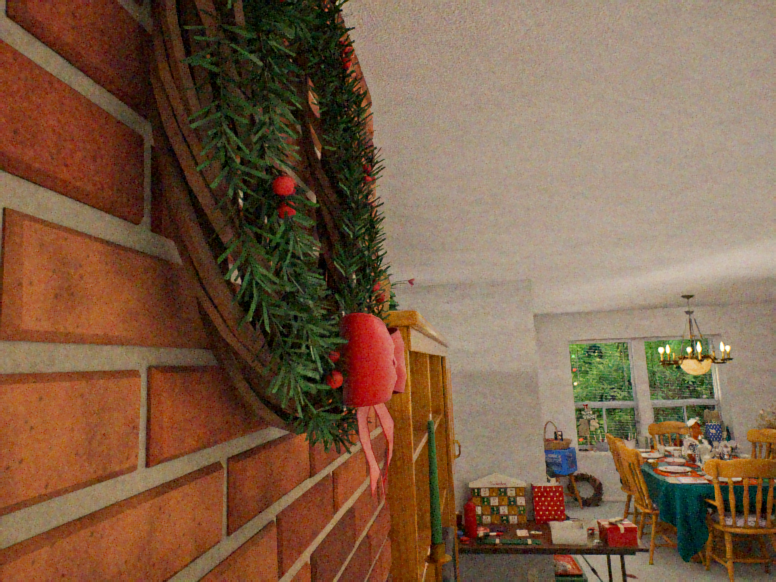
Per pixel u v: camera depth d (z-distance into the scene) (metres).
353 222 0.627
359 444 0.909
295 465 0.564
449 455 2.692
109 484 0.288
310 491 0.620
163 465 0.338
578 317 7.809
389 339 0.424
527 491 4.105
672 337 7.836
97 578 0.268
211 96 0.313
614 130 1.519
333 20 0.539
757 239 3.134
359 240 0.665
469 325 4.309
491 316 4.295
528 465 4.126
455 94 1.270
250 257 0.308
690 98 1.353
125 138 0.309
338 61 0.596
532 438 4.146
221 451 0.415
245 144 0.321
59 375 0.255
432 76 1.186
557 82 1.239
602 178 1.924
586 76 1.220
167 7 0.310
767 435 6.225
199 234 0.308
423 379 1.893
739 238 3.082
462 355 4.288
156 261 0.333
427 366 1.896
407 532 1.222
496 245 2.965
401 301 4.402
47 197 0.258
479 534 3.623
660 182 2.002
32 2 0.250
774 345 7.442
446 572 1.979
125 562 0.289
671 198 2.217
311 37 0.538
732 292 5.959
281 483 0.521
